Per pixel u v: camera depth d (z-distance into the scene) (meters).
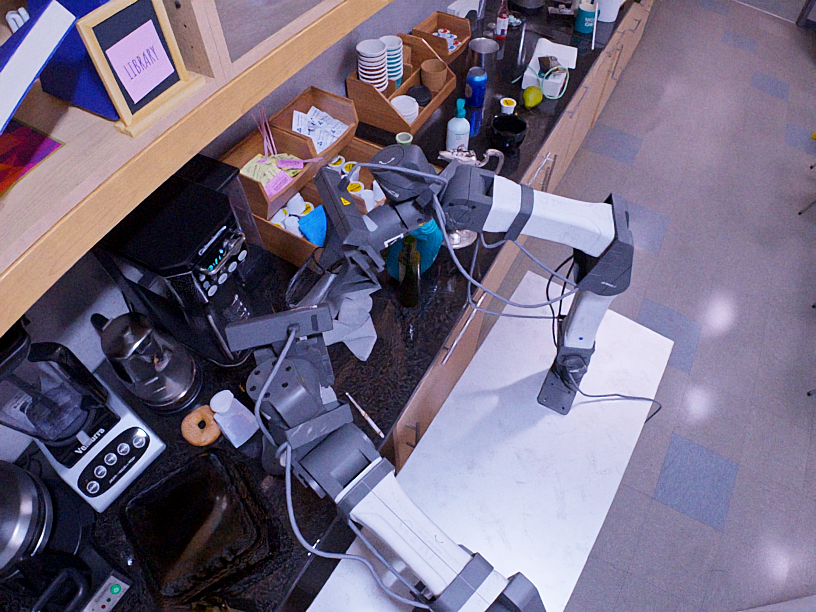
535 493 0.926
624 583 1.651
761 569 1.651
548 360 1.079
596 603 1.618
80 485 0.857
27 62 0.449
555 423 1.001
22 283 0.542
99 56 0.528
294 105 1.236
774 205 2.681
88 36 0.504
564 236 0.685
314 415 0.530
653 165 2.834
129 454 0.906
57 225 0.557
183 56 0.676
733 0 4.244
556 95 1.656
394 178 0.637
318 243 1.250
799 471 1.848
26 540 0.723
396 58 1.498
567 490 0.928
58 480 0.937
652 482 1.846
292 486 0.965
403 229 0.699
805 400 2.020
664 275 2.390
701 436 1.943
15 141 0.617
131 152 0.612
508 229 0.682
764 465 1.868
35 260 0.547
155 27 0.578
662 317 2.257
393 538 0.471
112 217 0.626
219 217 0.831
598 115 2.890
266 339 0.574
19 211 0.543
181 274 0.799
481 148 1.510
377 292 1.217
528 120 1.591
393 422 1.041
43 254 0.554
